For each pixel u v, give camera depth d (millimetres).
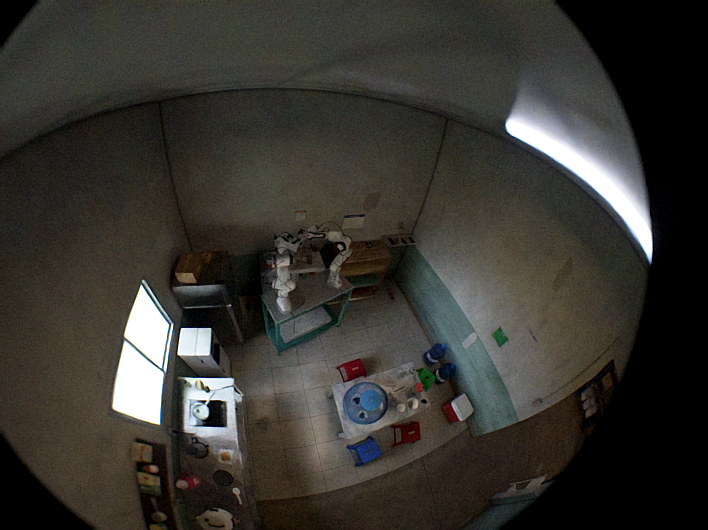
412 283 3556
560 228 945
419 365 2673
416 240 3406
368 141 2385
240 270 3342
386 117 2207
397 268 4033
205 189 2423
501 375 1464
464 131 2024
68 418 330
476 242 2136
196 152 2124
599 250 458
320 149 2373
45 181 498
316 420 2127
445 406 1980
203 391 1708
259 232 2959
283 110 2025
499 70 105
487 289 1945
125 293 1214
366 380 2189
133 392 988
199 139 2042
